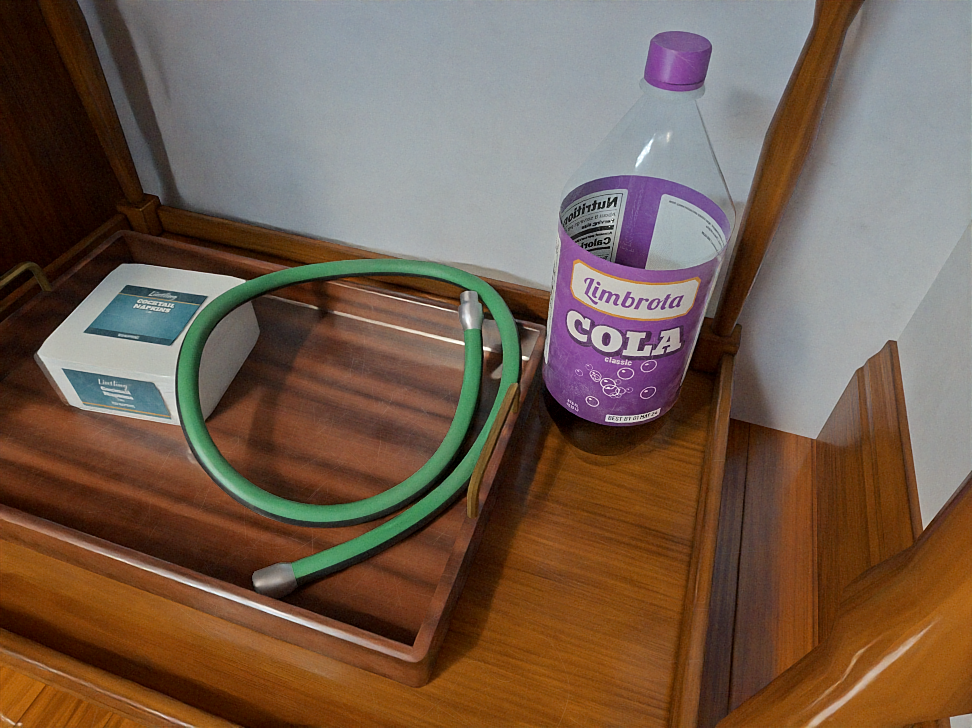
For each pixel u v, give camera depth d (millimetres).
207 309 544
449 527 497
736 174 554
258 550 482
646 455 555
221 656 435
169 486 518
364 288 632
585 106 557
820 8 411
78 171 740
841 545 567
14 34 637
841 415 653
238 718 409
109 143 681
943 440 475
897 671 120
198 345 522
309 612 411
